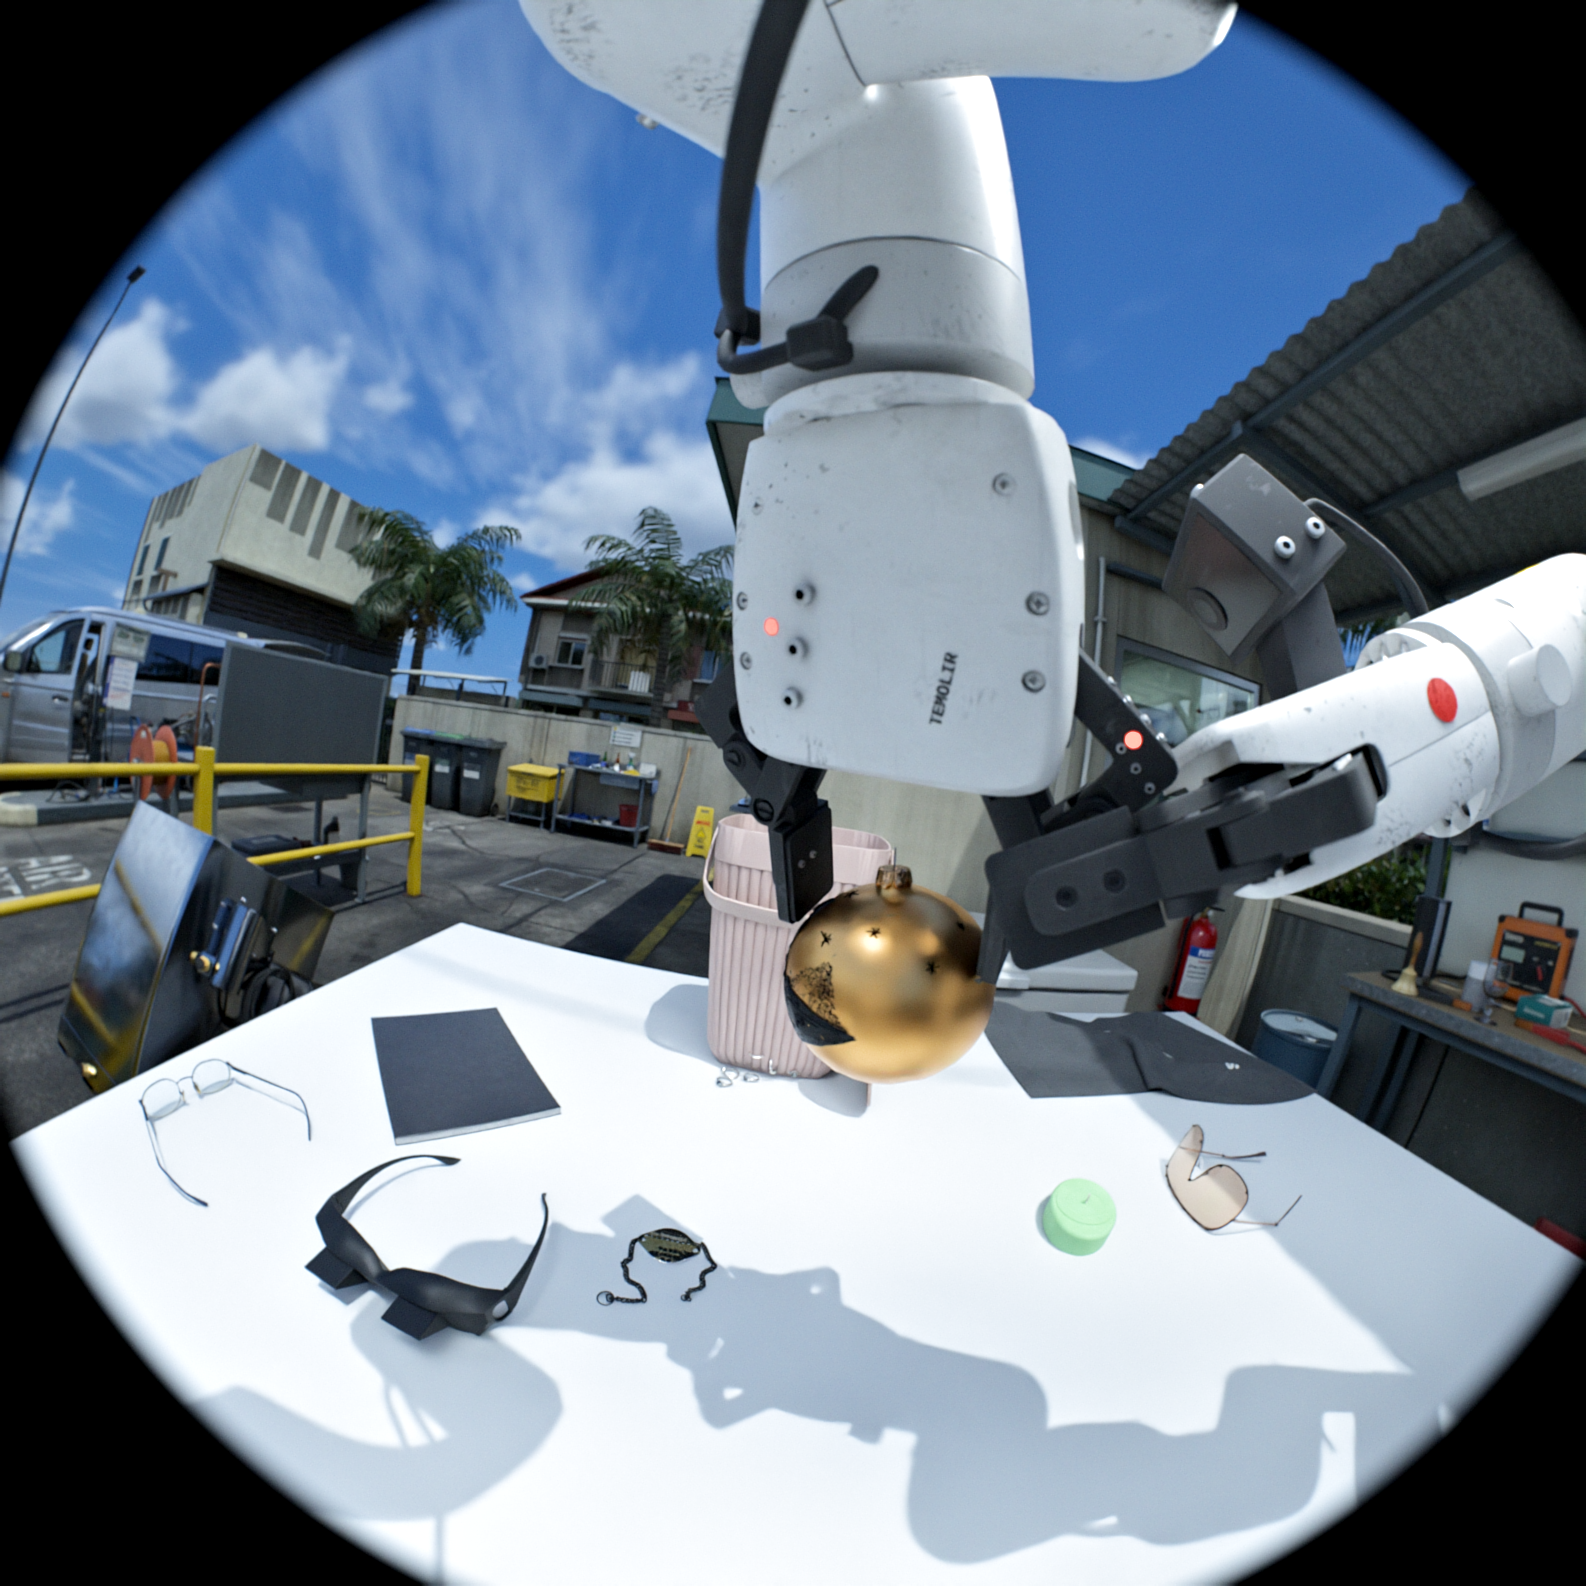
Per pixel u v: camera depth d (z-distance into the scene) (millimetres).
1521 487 465
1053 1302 268
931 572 114
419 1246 217
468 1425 107
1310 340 602
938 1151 476
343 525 10200
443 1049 450
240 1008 674
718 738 191
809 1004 164
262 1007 781
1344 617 1479
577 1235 287
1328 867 91
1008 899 128
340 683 2085
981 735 126
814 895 202
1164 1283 267
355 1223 206
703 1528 88
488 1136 361
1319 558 106
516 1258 245
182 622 2992
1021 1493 111
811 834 192
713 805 6688
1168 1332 215
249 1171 186
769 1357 217
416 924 2442
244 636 3994
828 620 132
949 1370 212
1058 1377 196
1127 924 115
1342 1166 357
